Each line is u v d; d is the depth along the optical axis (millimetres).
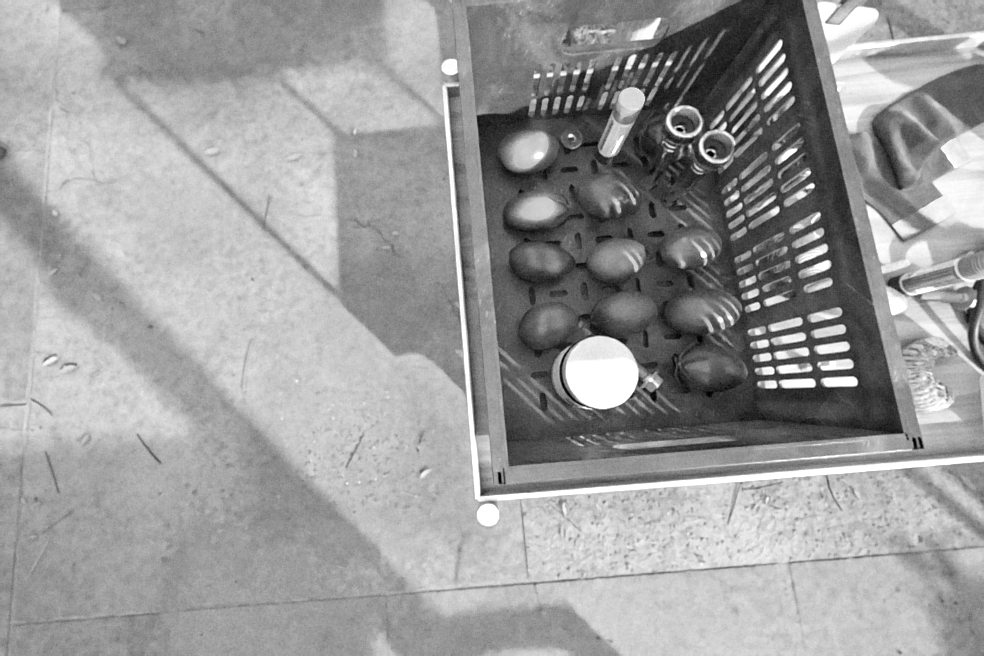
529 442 413
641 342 455
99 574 1036
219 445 1076
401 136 1195
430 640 994
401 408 1077
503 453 290
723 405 443
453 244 1142
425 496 1042
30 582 1038
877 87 508
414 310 1115
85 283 1153
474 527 1030
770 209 395
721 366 405
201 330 1124
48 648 1014
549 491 430
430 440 1063
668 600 994
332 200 1170
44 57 1265
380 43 1242
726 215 466
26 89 1250
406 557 1024
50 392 1109
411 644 994
